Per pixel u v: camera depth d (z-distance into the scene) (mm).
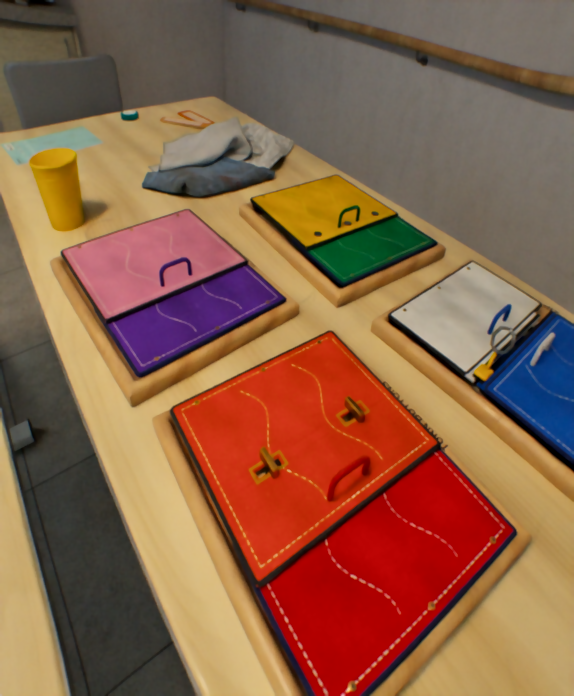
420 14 1787
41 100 1422
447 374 495
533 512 400
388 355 541
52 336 527
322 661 284
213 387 441
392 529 354
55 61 1413
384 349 549
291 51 2532
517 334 545
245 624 306
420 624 304
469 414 482
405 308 569
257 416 419
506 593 346
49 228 703
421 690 296
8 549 401
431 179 2023
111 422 440
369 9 1988
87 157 924
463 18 1646
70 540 1155
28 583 382
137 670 958
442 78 1806
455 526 359
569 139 1480
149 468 407
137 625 1025
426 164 2019
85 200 780
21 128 2078
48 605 373
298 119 2681
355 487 372
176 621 318
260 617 307
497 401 465
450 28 1701
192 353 490
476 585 330
